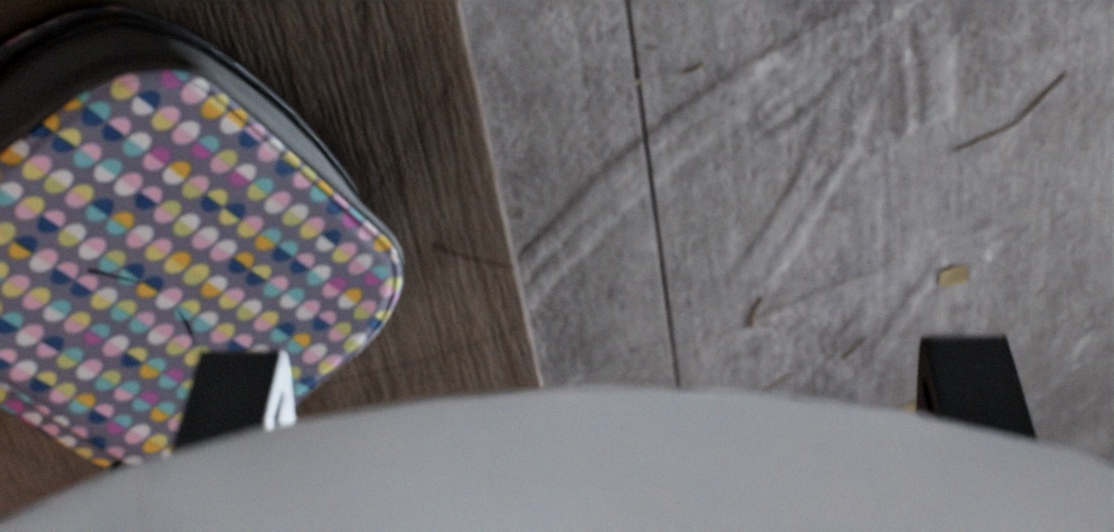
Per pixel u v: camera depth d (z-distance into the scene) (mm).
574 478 72
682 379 2565
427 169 667
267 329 631
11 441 655
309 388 660
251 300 619
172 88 549
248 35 592
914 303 2717
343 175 633
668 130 2233
